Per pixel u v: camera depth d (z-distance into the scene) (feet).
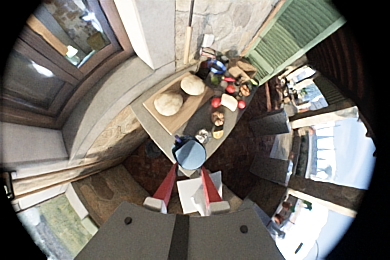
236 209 1.021
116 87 0.885
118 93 0.881
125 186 2.386
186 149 0.423
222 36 1.102
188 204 1.243
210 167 3.971
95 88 0.796
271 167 2.715
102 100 0.810
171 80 1.445
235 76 1.703
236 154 4.310
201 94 1.383
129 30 0.483
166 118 1.211
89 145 0.879
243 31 1.139
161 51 0.824
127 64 0.972
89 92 0.759
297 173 3.293
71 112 0.605
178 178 3.649
